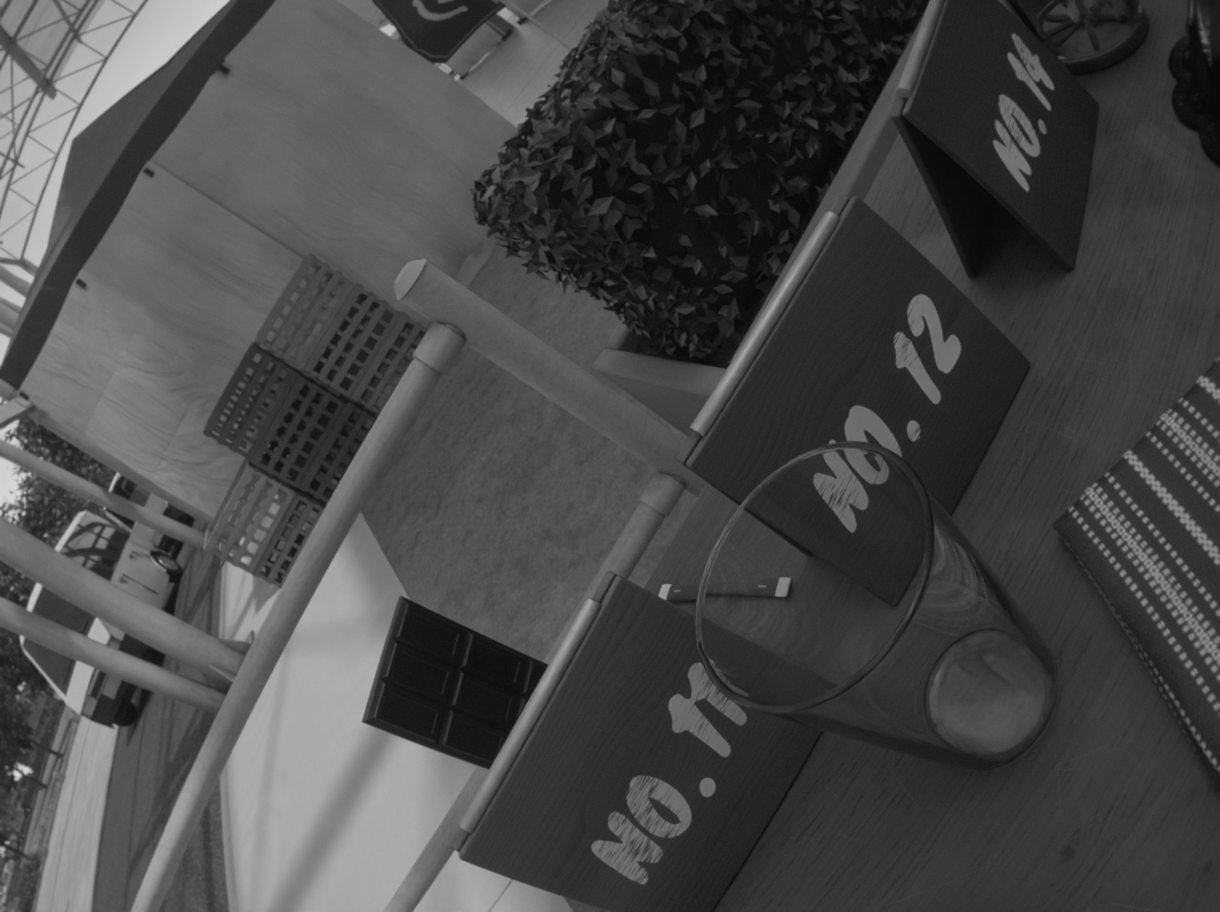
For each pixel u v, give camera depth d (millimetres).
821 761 351
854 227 334
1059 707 267
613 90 1062
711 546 505
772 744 351
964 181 399
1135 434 295
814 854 322
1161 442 270
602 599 336
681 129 1056
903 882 279
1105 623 268
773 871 334
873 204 548
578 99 1011
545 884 321
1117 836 215
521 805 318
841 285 337
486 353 996
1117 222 350
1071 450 322
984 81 353
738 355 336
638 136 1062
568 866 324
